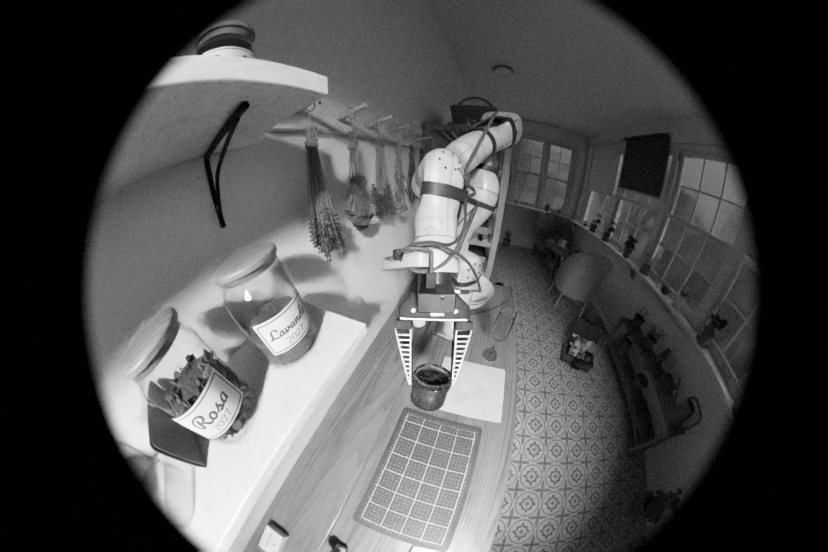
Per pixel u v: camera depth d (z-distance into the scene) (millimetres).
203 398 71
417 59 414
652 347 832
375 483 288
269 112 85
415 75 459
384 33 210
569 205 2800
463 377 547
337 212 387
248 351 203
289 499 201
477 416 438
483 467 319
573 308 2026
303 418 152
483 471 310
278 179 220
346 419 427
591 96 738
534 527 385
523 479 687
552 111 1499
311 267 352
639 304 1127
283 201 246
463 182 252
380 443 380
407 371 280
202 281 140
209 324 154
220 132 66
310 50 119
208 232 137
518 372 1386
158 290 76
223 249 165
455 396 495
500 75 959
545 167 2614
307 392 171
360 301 571
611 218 1708
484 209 427
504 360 593
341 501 235
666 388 474
